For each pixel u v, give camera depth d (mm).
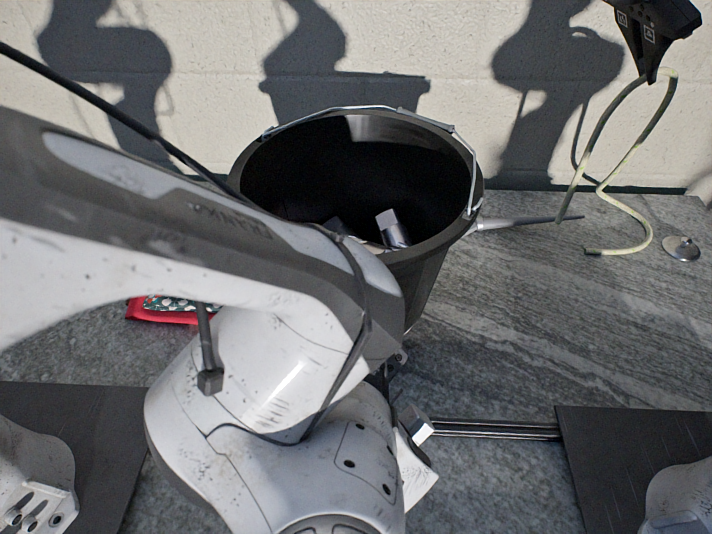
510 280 818
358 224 823
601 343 728
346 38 804
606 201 968
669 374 690
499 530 549
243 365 244
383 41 805
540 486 582
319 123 690
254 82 872
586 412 622
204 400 247
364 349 248
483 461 603
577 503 569
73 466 570
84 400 634
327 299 224
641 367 698
